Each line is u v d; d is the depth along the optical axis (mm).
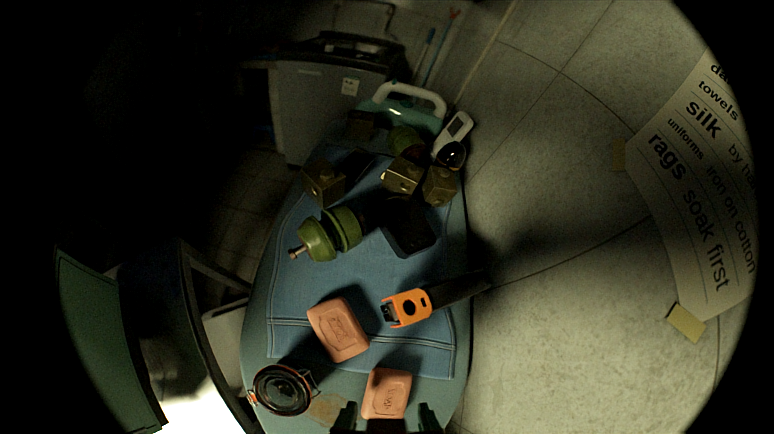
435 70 1180
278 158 1354
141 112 626
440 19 824
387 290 317
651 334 70
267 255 282
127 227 583
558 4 164
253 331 218
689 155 51
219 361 439
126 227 577
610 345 108
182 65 728
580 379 120
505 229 340
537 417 136
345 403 205
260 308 239
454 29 878
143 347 90
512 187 342
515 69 354
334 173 321
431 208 431
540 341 199
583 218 190
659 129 81
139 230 647
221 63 627
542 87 271
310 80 749
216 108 1055
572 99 206
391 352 267
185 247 254
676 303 55
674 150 68
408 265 351
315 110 908
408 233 344
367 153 449
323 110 911
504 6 379
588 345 133
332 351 223
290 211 329
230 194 1086
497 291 317
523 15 291
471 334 344
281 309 248
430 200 414
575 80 193
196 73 611
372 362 250
